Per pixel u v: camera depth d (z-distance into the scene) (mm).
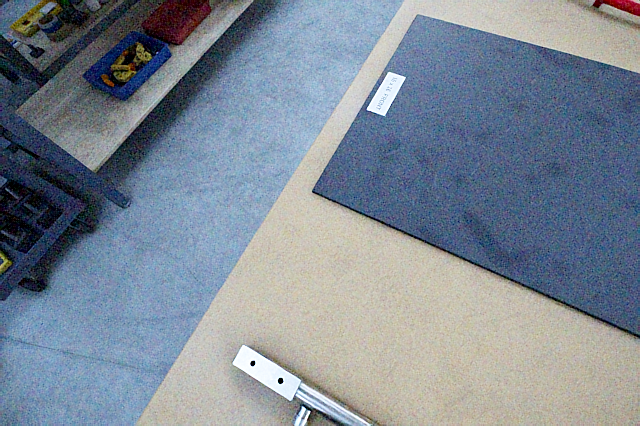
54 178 1561
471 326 357
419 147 456
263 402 340
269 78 1743
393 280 385
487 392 328
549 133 451
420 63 526
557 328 349
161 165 1546
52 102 1465
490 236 393
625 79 483
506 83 495
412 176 437
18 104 1807
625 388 320
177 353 1175
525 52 521
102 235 1406
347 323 368
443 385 334
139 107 1409
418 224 407
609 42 526
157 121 1670
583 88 481
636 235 380
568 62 505
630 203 398
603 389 322
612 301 351
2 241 1200
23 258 1172
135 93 1449
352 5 1964
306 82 1710
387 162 449
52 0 1829
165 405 345
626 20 547
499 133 457
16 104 1809
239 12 1654
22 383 1166
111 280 1314
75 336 1226
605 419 310
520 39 543
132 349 1191
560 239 385
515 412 319
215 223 1391
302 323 372
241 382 349
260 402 340
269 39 1882
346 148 464
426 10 592
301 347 360
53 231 1235
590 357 335
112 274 1325
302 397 320
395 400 332
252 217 1391
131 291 1288
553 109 468
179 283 1288
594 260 371
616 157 427
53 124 1405
